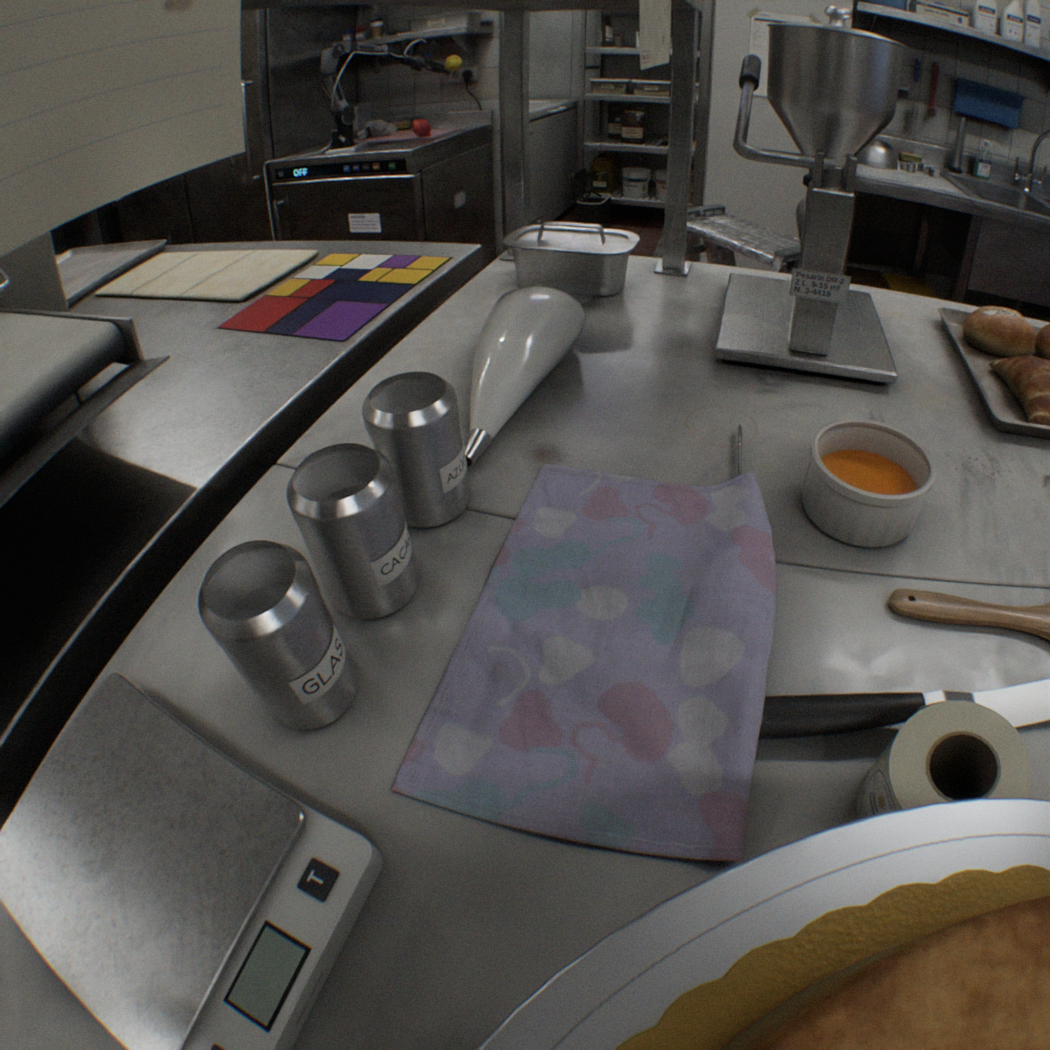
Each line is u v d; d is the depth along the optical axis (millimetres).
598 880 233
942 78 2044
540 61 4051
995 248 1750
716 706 305
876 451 489
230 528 416
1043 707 294
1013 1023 61
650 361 662
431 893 217
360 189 2068
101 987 88
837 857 148
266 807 215
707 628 352
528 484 487
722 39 1734
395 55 2027
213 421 538
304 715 277
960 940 87
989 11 1678
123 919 128
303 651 262
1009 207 1680
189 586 360
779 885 142
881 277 2188
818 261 588
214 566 261
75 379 386
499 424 525
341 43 1813
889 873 141
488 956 192
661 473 504
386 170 2008
